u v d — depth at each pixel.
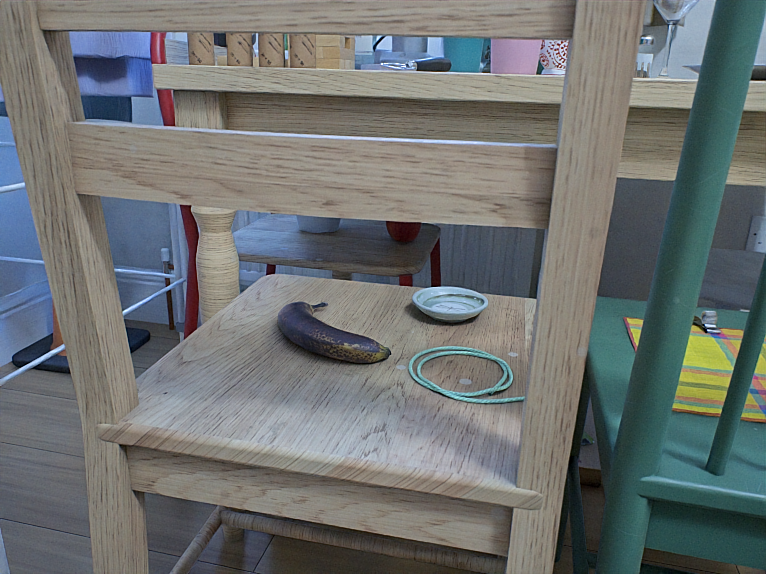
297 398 0.569
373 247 1.085
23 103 0.414
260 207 0.401
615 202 1.489
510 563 0.472
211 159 0.400
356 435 0.513
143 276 1.853
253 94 0.775
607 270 1.544
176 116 0.784
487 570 0.709
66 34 0.420
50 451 1.240
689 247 0.393
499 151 0.368
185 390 0.577
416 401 0.570
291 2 0.344
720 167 0.370
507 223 0.382
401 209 0.386
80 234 0.453
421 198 0.383
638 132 0.686
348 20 0.343
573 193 0.360
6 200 1.570
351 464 0.480
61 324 0.488
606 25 0.321
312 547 1.009
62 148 0.427
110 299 0.495
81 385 0.511
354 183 0.384
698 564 0.998
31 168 0.434
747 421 0.554
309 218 1.160
